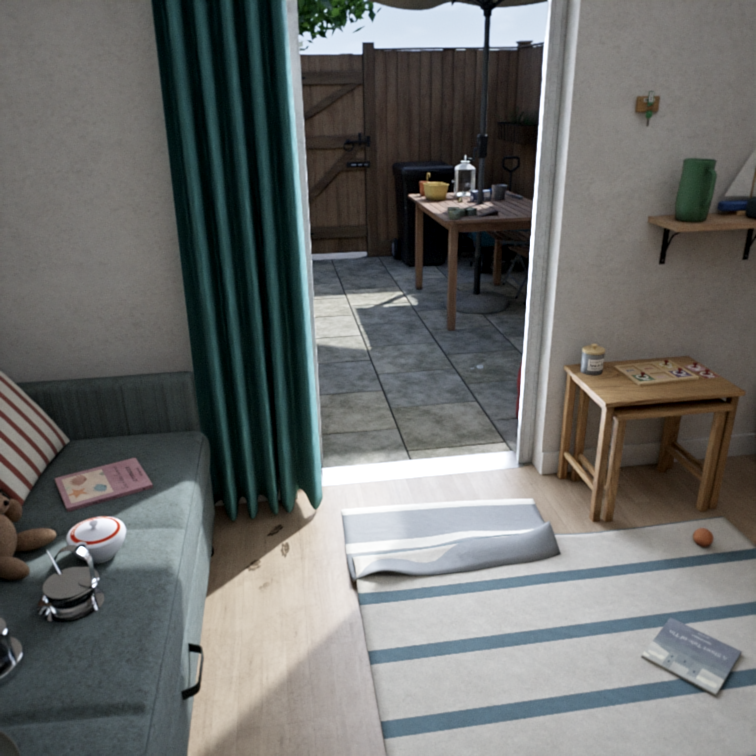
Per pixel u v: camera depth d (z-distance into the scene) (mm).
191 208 2099
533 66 5814
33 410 2081
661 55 2276
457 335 4464
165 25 2014
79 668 1340
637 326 2653
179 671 1564
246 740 1697
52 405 2238
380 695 1809
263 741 1693
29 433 1992
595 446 2840
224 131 2150
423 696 1803
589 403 2755
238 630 2045
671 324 2672
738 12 2260
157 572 1614
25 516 1828
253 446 2568
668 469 2859
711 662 1878
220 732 1719
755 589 2162
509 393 3600
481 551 2319
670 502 2632
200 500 2054
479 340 4368
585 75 2264
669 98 2335
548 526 2365
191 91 2045
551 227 2535
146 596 1535
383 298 5291
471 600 2138
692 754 1633
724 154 2440
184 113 1969
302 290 2239
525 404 2816
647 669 1874
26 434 1977
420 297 5298
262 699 1811
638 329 2659
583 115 2313
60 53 2017
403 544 2408
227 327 2366
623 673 1862
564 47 2306
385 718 1742
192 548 1832
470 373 3863
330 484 2794
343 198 6388
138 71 2065
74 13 1984
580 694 1800
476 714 1749
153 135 2138
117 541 1620
